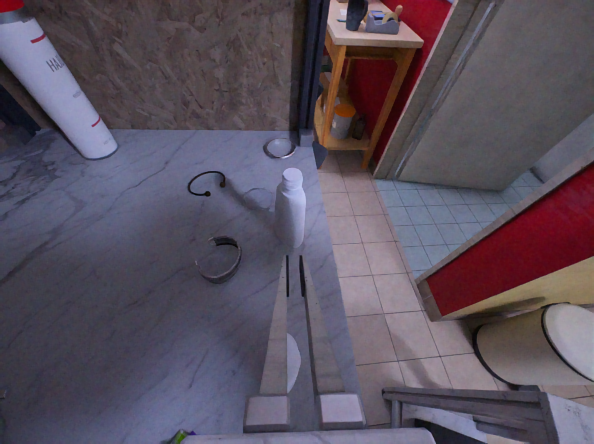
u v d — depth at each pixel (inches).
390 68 54.52
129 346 10.66
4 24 10.98
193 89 17.45
